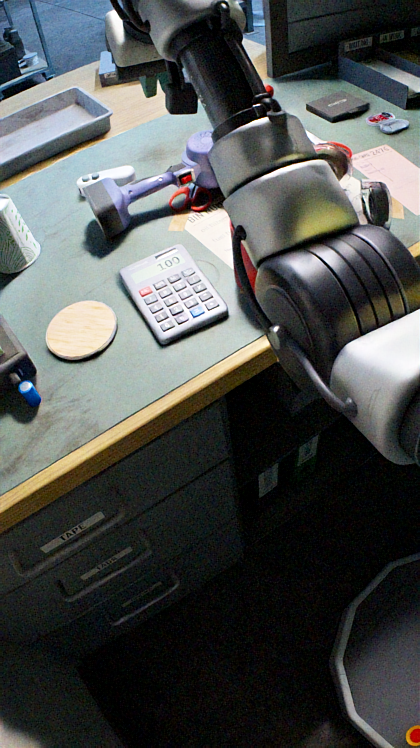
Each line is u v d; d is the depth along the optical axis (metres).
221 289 0.715
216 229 0.785
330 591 1.352
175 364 0.653
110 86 1.144
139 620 1.215
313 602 1.341
